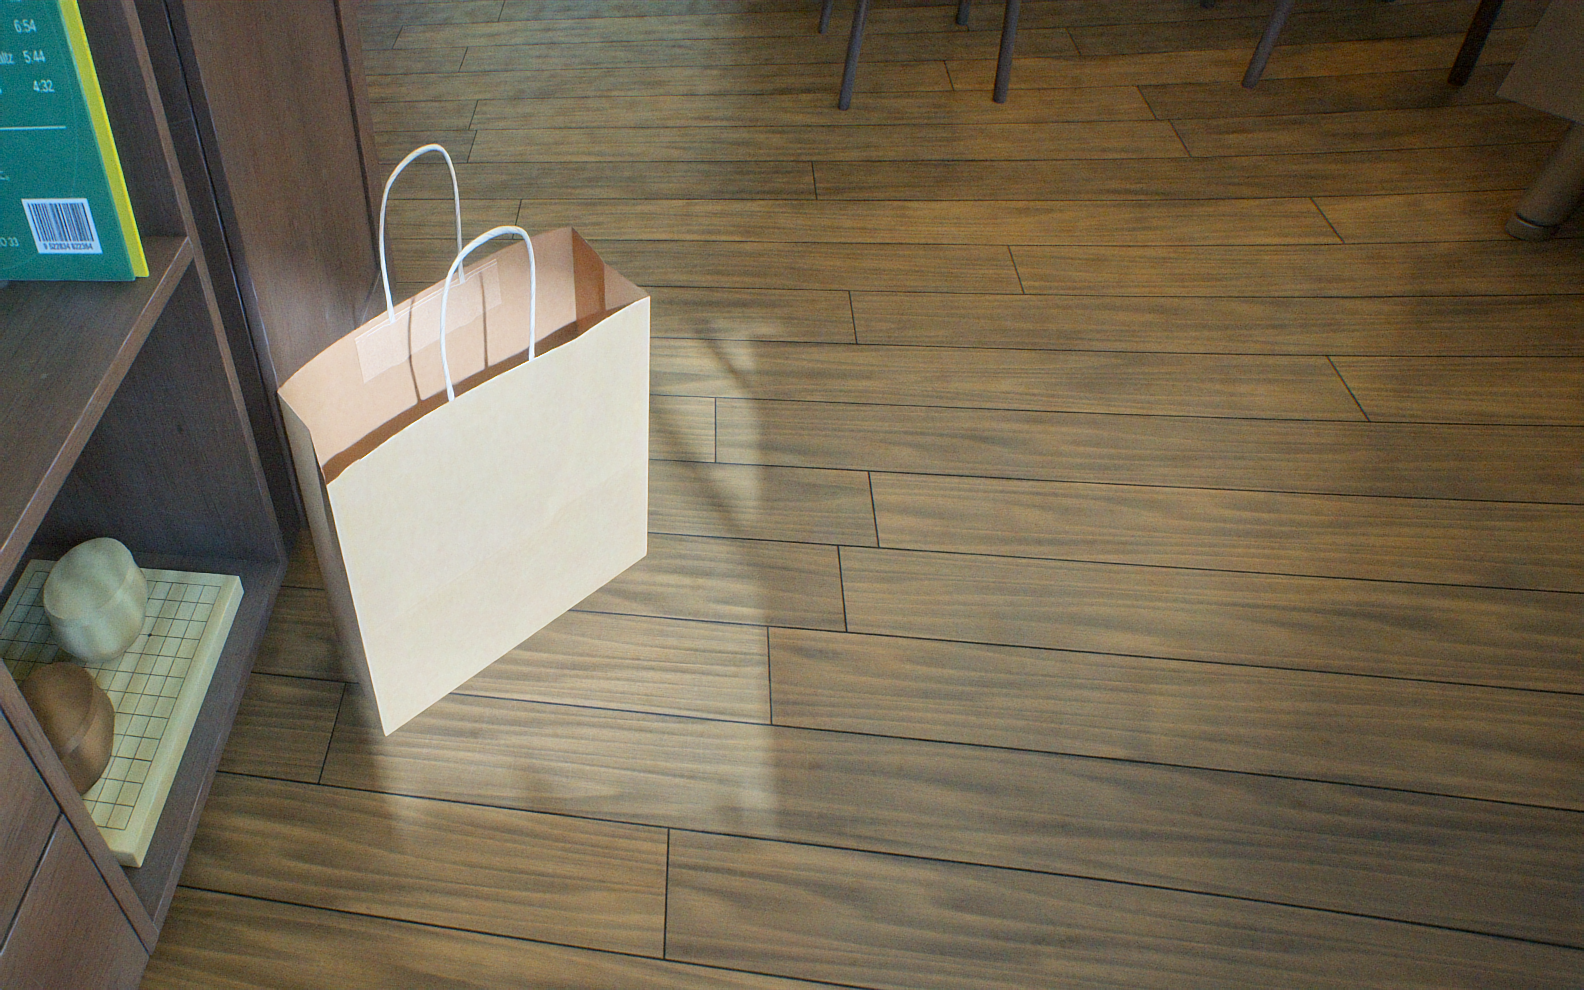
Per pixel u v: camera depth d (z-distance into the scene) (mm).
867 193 1686
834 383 1388
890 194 1677
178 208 877
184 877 1019
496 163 1890
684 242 1651
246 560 1153
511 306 1129
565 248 1117
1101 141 1709
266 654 1194
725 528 1239
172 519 1134
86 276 860
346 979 934
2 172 820
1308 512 1154
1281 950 859
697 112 1933
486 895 972
